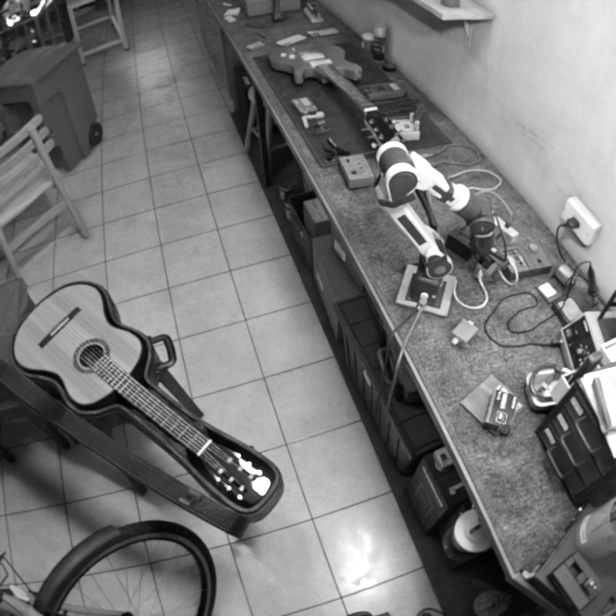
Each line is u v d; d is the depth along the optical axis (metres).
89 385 1.361
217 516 1.007
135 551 1.603
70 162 2.931
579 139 1.122
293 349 2.103
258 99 2.287
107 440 1.084
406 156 0.909
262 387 2.001
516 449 0.984
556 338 1.145
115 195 2.776
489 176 1.520
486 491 0.935
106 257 2.473
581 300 1.192
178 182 2.808
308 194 2.336
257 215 2.603
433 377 1.100
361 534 1.634
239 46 2.187
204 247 2.479
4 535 1.601
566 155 1.197
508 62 1.284
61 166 2.993
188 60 3.858
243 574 1.559
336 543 1.619
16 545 1.581
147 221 2.619
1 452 1.706
